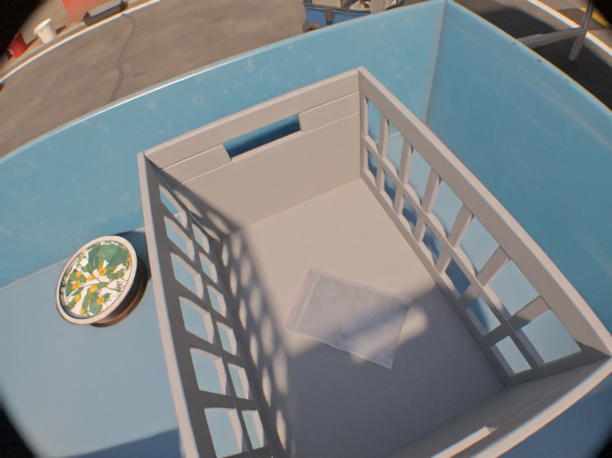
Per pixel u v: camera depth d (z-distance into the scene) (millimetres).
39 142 380
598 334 193
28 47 2940
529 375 298
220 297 437
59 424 405
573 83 300
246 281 477
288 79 452
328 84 381
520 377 316
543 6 1838
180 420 201
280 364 408
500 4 1877
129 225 564
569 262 395
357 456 341
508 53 364
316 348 413
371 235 491
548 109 343
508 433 174
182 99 418
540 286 237
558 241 403
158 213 322
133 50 2167
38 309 516
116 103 389
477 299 433
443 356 386
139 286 504
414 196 396
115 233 566
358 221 508
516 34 1655
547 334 394
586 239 355
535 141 381
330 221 515
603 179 305
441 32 468
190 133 360
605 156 293
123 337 470
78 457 379
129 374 438
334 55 446
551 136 354
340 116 429
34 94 2121
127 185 494
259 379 401
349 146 482
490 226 271
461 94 487
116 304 450
